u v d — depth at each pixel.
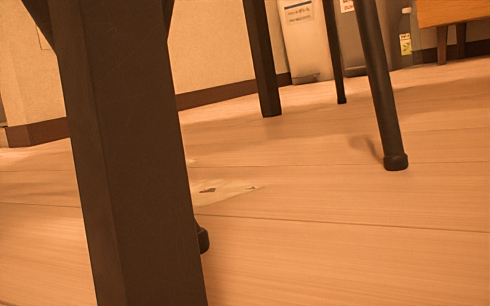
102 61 0.163
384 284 0.216
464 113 0.632
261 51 0.961
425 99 0.849
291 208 0.352
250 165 0.536
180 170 0.178
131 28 0.170
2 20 1.285
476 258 0.225
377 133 0.597
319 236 0.287
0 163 1.023
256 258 0.271
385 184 0.371
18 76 1.311
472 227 0.261
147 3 0.174
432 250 0.242
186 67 1.783
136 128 0.169
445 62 1.898
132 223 0.166
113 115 0.164
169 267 0.173
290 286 0.230
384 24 1.861
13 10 1.306
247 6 0.950
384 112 0.411
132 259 0.165
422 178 0.370
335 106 0.992
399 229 0.277
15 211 0.510
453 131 0.528
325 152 0.535
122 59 0.167
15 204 0.548
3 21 1.285
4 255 0.360
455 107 0.697
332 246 0.269
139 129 0.169
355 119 0.753
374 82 0.419
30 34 1.340
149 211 0.170
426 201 0.316
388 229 0.280
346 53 1.972
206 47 1.866
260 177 0.469
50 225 0.425
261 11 0.951
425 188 0.344
